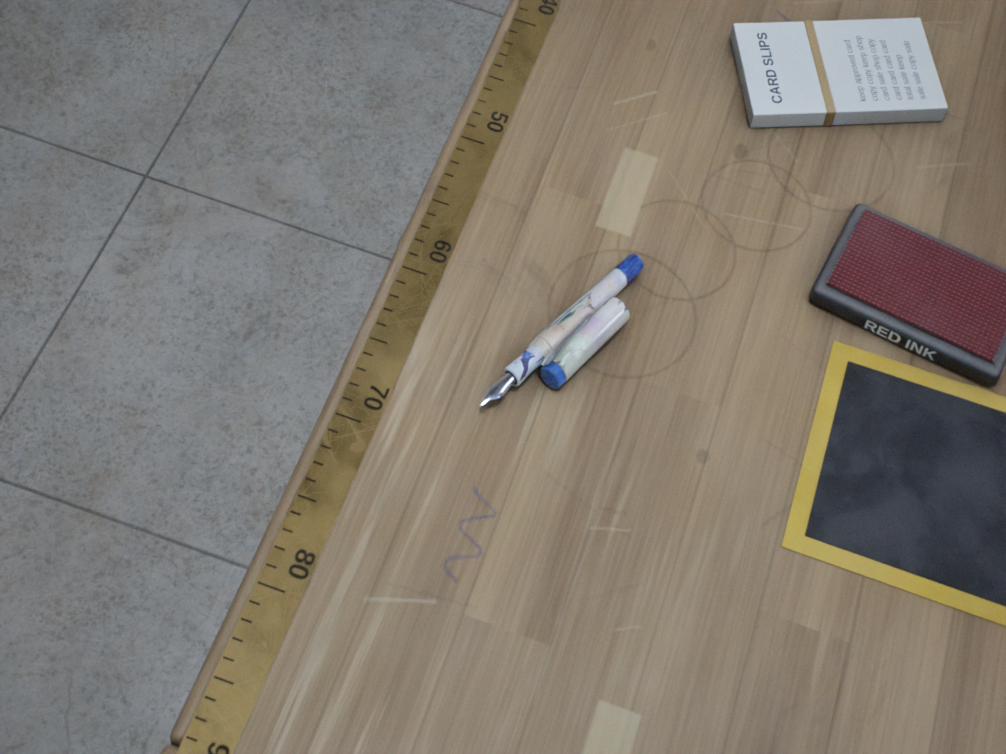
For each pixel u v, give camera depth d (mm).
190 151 2144
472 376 861
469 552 804
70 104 2172
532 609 789
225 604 1794
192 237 2067
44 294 2002
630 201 935
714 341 885
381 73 2245
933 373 883
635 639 785
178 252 2052
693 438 850
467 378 860
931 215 945
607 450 842
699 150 960
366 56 2260
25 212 2069
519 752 750
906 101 977
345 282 2046
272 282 2038
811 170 958
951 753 765
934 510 835
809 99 972
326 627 777
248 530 1845
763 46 994
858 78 985
